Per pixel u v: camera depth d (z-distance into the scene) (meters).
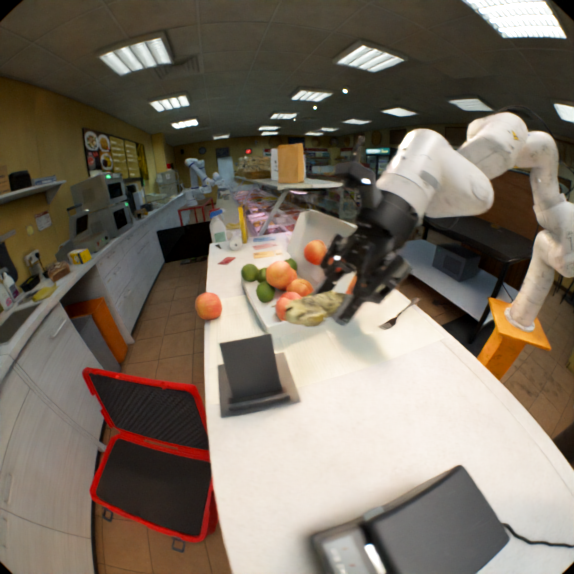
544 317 1.631
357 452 0.305
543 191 0.276
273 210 1.391
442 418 0.328
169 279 2.872
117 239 1.697
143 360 1.608
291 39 1.273
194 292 2.532
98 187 1.484
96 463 0.787
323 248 0.677
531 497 0.117
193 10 0.645
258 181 1.787
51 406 0.616
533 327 0.432
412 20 0.690
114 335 1.522
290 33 1.161
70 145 1.403
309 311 0.261
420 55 1.212
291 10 0.805
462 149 0.270
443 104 2.471
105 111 1.948
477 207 0.219
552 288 2.139
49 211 1.257
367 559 0.101
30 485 0.255
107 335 1.413
